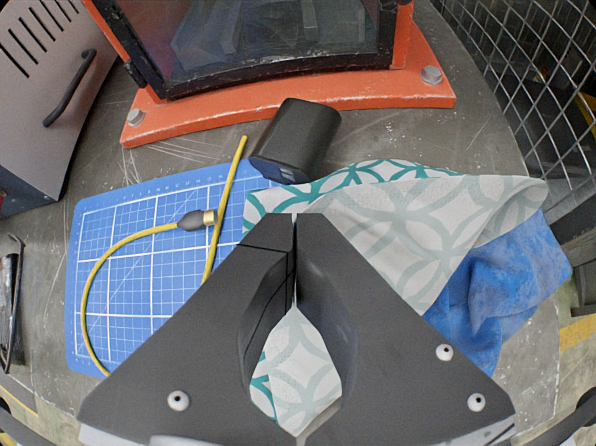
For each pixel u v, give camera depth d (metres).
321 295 0.079
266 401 0.163
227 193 0.212
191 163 0.235
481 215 0.110
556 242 0.164
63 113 0.234
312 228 0.091
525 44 0.463
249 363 0.069
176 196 0.223
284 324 0.141
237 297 0.065
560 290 0.805
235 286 0.068
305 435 0.154
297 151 0.181
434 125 0.215
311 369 0.137
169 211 0.219
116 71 0.323
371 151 0.214
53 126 0.221
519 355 0.147
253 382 0.168
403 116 0.222
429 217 0.109
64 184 0.253
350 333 0.062
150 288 0.200
